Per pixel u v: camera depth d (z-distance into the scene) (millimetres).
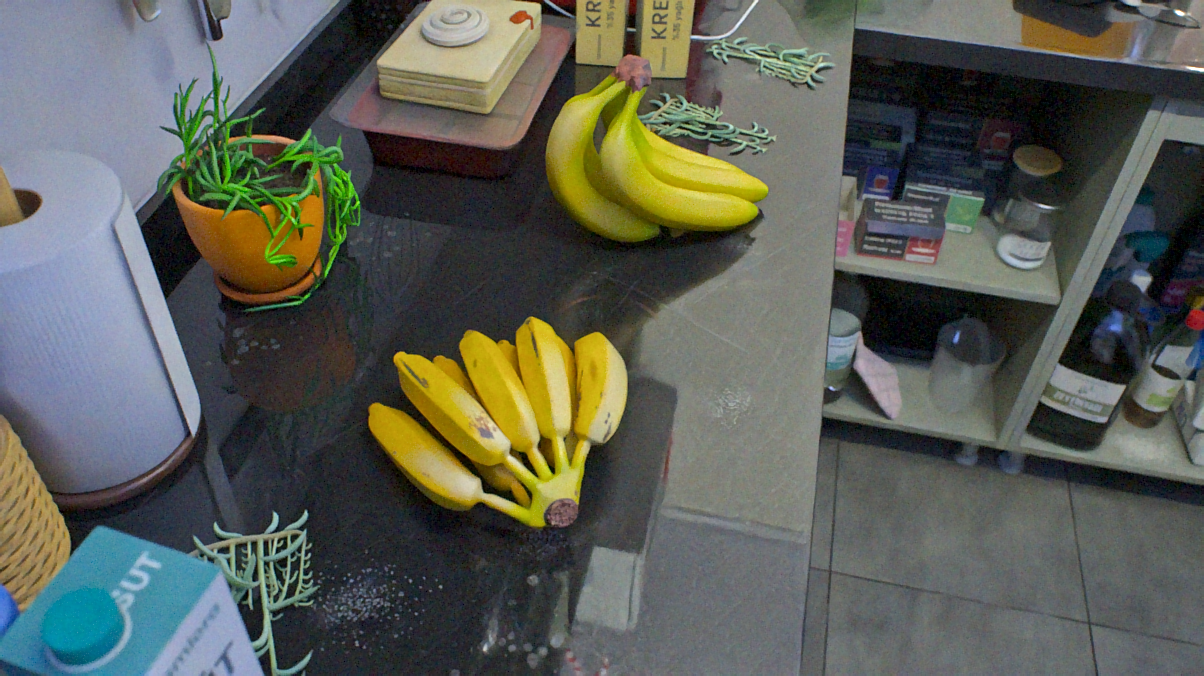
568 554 742
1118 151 1496
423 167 1097
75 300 647
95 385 692
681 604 714
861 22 1406
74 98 853
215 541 740
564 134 924
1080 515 1912
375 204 1053
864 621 1729
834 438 2035
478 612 704
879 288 2173
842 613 1739
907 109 1961
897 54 1407
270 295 913
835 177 1119
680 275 984
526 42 1158
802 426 843
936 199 1731
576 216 983
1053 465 2001
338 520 758
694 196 975
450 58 1083
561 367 783
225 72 1076
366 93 1110
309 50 1208
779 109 1223
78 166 693
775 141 1169
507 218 1043
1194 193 2076
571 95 1231
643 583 726
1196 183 2060
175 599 454
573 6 1369
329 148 892
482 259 992
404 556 736
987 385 1993
